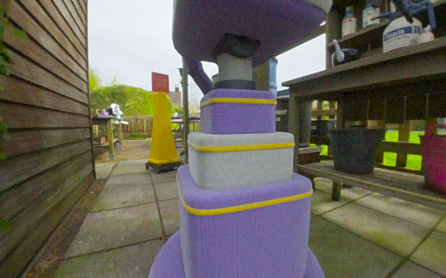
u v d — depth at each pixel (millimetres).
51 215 896
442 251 687
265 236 387
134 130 8109
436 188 602
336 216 1069
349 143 890
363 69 668
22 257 618
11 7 612
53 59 1009
